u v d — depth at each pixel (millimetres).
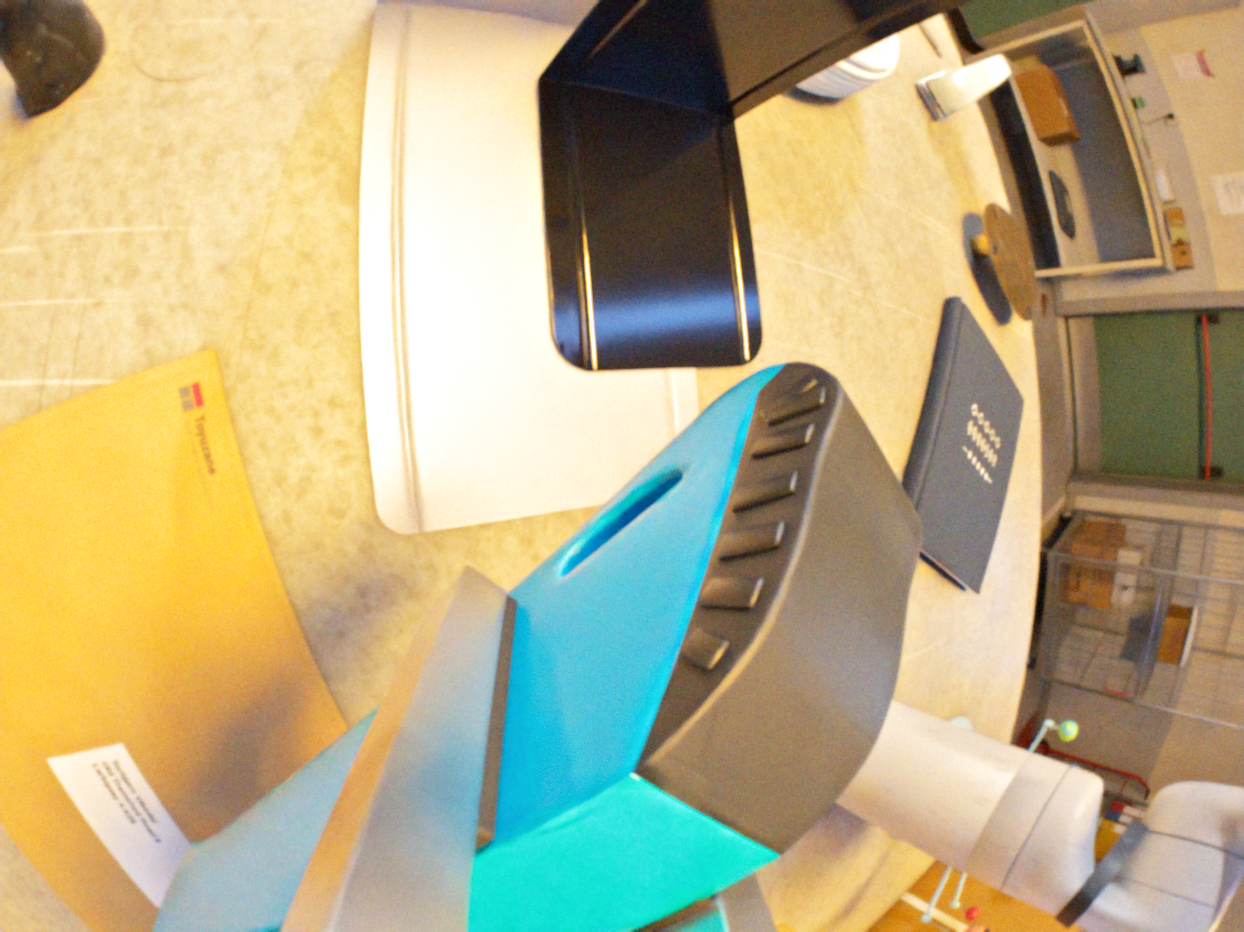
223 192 168
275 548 188
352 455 201
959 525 377
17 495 130
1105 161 1822
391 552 210
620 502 63
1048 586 2198
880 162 343
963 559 385
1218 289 1439
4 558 126
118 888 135
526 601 60
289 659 188
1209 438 1705
